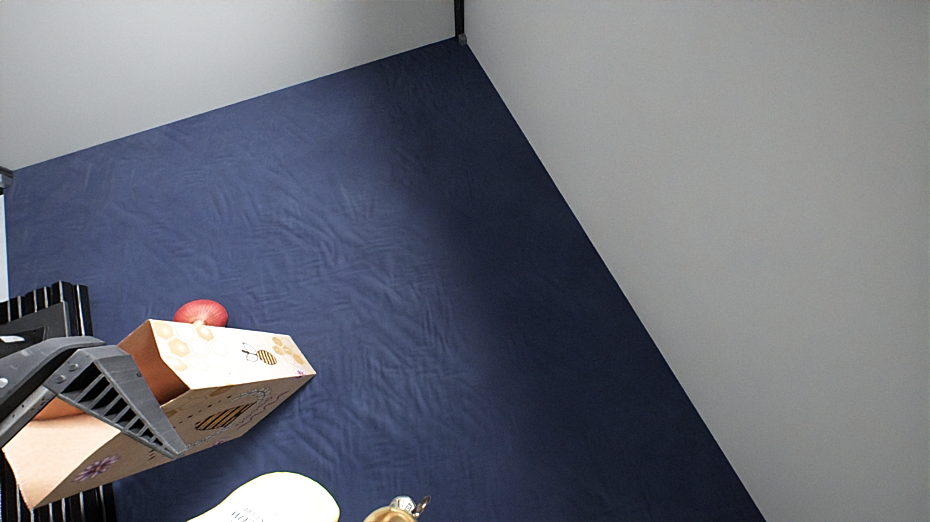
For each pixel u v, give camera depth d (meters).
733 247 0.354
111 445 0.282
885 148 0.218
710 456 0.524
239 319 0.551
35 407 0.193
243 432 0.490
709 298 0.416
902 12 0.189
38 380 0.189
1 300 0.542
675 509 0.497
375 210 0.631
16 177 0.612
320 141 0.675
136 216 0.600
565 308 0.589
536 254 0.620
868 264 0.252
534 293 0.595
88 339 0.208
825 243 0.273
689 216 0.391
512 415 0.527
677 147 0.366
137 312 0.545
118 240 0.583
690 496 0.504
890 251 0.237
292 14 0.600
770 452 0.430
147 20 0.517
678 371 0.547
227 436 0.453
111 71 0.553
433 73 0.753
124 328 0.536
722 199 0.342
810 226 0.278
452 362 0.548
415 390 0.531
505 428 0.520
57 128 0.589
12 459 0.268
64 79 0.534
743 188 0.317
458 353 0.553
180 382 0.422
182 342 0.327
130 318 0.542
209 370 0.331
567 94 0.511
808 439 0.368
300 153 0.663
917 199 0.214
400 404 0.523
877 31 0.200
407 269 0.596
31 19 0.461
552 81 0.533
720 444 0.524
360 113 0.704
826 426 0.341
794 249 0.297
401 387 0.531
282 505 0.246
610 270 0.614
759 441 0.440
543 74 0.548
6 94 0.518
